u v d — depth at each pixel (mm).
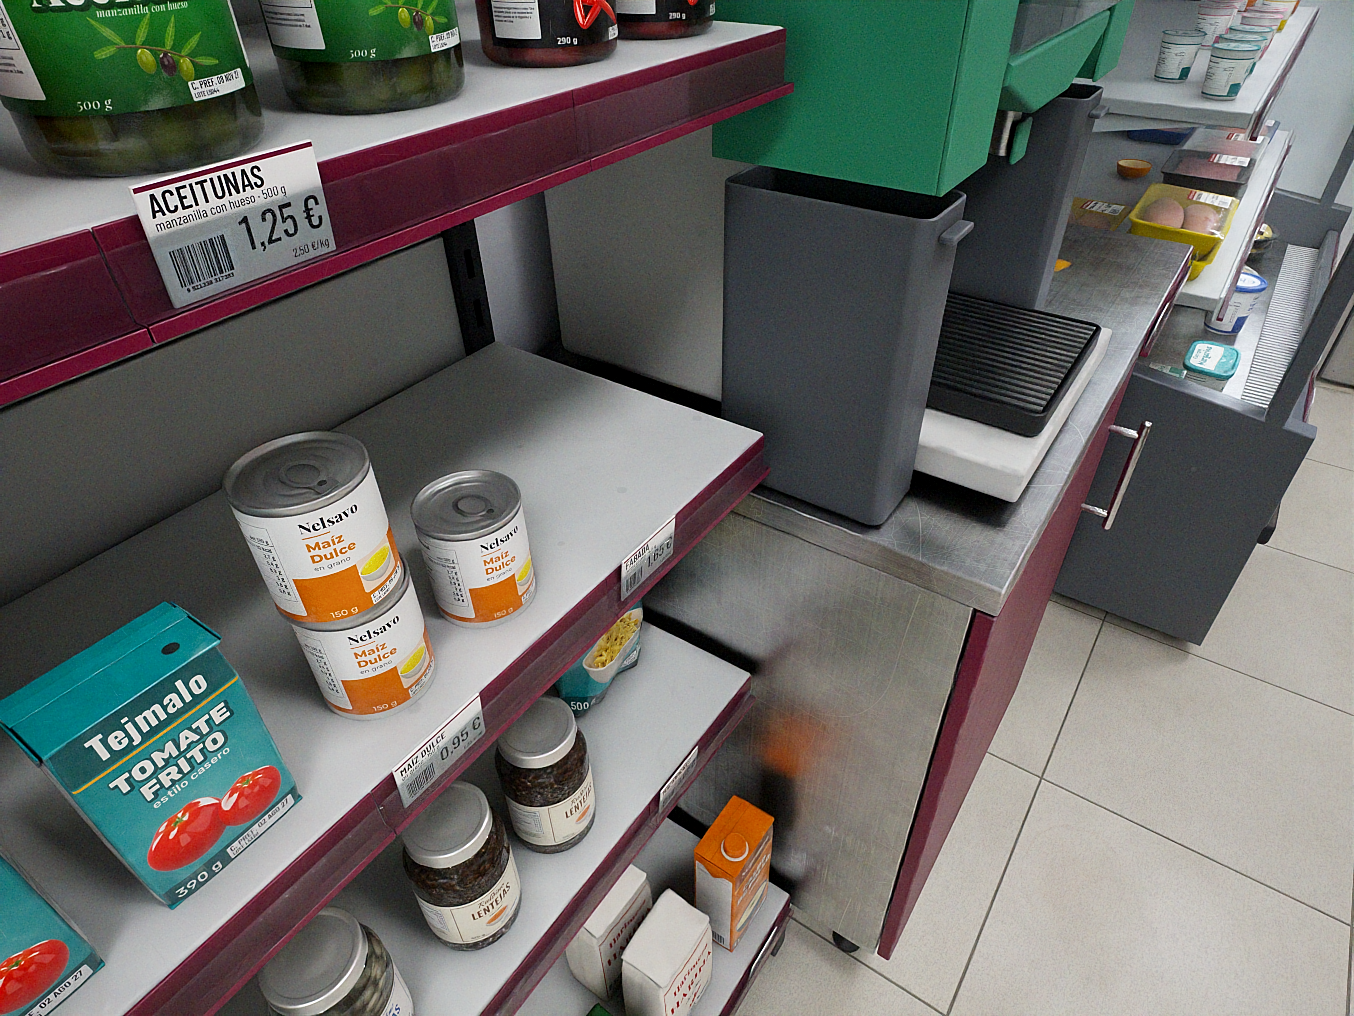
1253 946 1189
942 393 764
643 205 777
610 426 709
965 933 1209
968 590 677
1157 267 1168
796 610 812
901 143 530
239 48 290
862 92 527
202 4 269
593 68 414
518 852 734
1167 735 1475
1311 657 1614
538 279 967
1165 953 1183
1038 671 1595
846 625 783
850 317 622
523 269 941
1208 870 1279
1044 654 1629
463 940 649
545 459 671
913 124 519
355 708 462
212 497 636
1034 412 767
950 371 785
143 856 359
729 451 677
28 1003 339
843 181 645
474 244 777
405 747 454
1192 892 1252
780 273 637
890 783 873
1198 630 1569
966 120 523
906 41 497
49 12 244
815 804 977
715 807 1122
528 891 706
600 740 826
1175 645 1643
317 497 382
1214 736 1472
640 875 959
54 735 316
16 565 556
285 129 326
